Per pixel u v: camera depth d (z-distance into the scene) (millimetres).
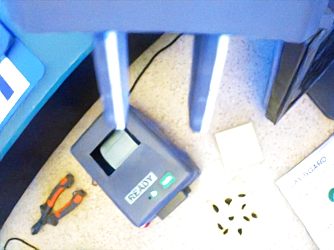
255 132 526
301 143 490
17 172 622
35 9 84
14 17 93
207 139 559
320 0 72
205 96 118
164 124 594
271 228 492
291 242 473
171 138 586
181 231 555
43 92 502
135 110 524
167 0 77
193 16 79
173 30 84
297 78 241
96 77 585
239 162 521
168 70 604
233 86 551
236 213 513
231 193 522
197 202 551
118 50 111
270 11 74
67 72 334
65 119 621
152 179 453
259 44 539
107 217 615
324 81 469
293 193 477
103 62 110
